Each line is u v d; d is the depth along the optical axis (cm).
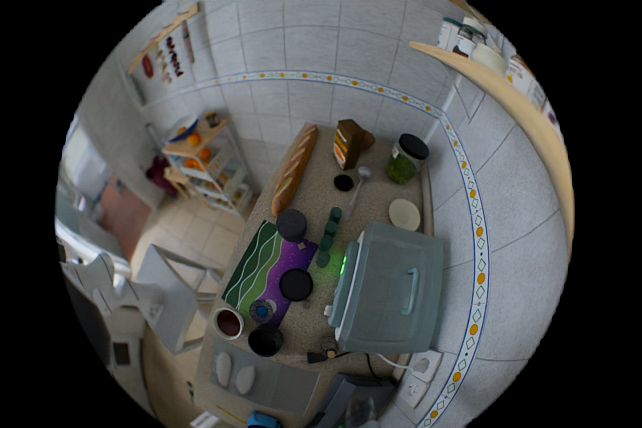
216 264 124.4
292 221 40.9
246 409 19.2
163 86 53.1
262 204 49.2
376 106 53.3
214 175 89.6
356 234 45.5
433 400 9.0
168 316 42.4
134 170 97.9
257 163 113.3
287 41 36.3
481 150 22.9
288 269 40.8
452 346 16.3
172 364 67.4
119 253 101.8
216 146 100.1
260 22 27.8
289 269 40.0
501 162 16.2
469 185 27.8
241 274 39.5
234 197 141.2
